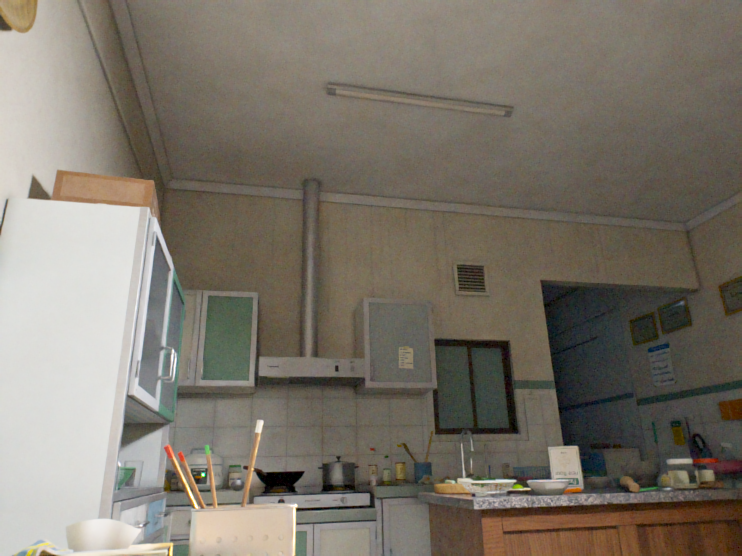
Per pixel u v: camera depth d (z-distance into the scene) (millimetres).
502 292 4462
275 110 3360
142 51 2869
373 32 2781
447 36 2819
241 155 3825
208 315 3528
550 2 2630
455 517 1878
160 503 2098
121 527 768
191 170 3998
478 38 2837
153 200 1851
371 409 3887
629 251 4894
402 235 4434
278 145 3719
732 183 4385
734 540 1841
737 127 3652
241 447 3611
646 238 4987
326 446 3733
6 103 1566
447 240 4512
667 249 4998
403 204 4507
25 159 1707
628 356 5838
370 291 4205
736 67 3097
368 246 4332
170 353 2023
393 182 4235
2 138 1552
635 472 2212
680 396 5100
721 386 4661
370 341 3712
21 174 1684
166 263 1976
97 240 1606
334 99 3274
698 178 4293
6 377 1433
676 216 4945
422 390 3803
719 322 4716
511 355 4294
